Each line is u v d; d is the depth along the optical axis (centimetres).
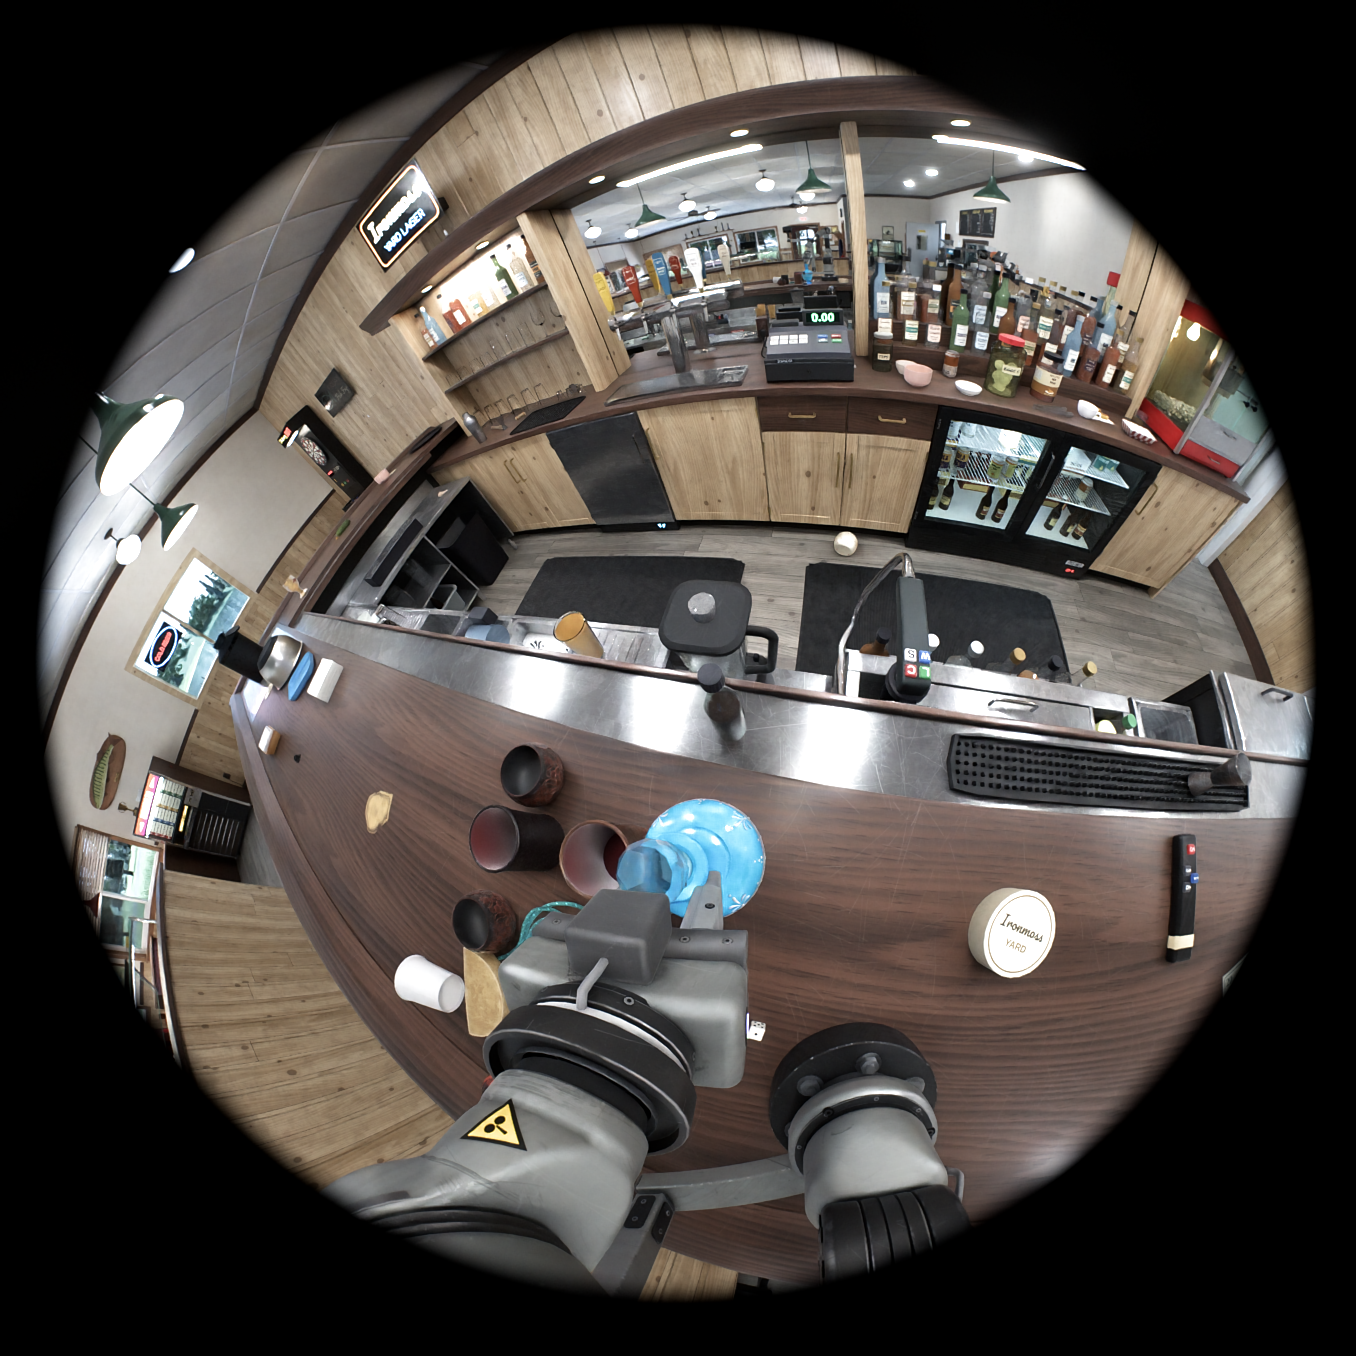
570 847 32.1
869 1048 18.6
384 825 50.0
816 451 142.5
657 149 51.5
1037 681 57.4
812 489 162.9
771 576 185.4
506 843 39.4
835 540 175.0
